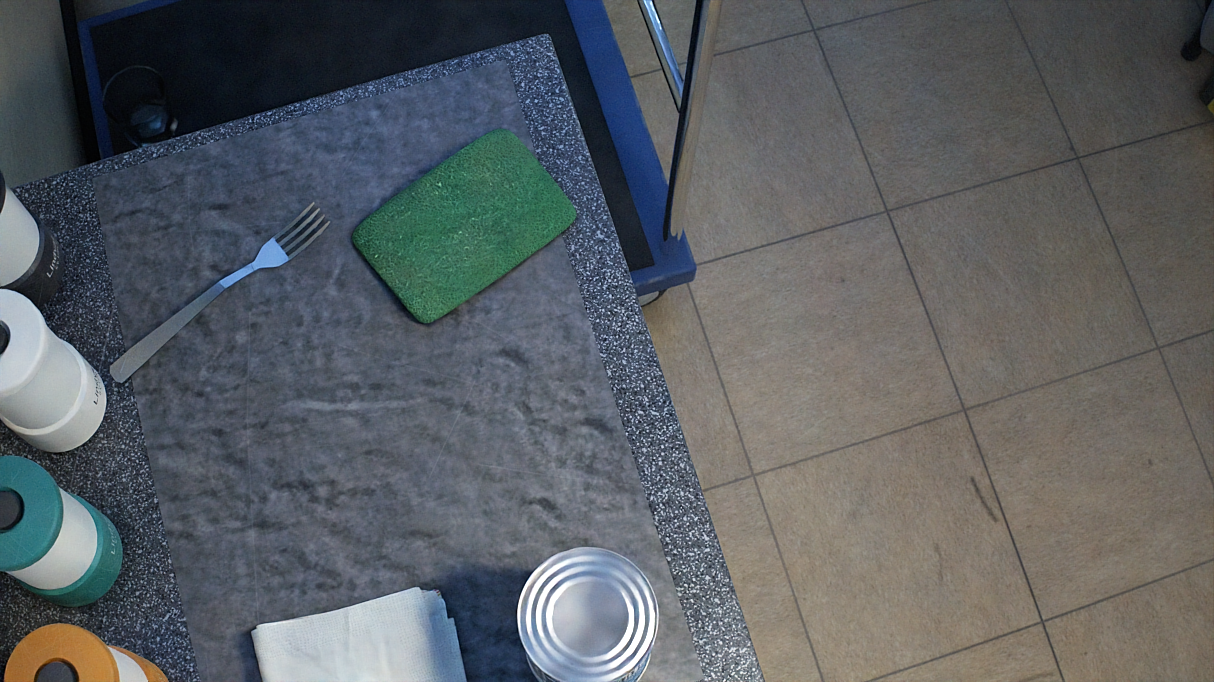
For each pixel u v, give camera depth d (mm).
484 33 2044
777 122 2195
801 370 2080
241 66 2026
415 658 1050
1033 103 2211
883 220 2149
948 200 2161
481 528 1092
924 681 1950
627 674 950
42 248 1102
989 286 2121
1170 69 2235
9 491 948
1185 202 2166
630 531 1093
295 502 1096
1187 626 1974
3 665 1056
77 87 2117
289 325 1137
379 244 1144
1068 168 2180
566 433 1114
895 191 2164
